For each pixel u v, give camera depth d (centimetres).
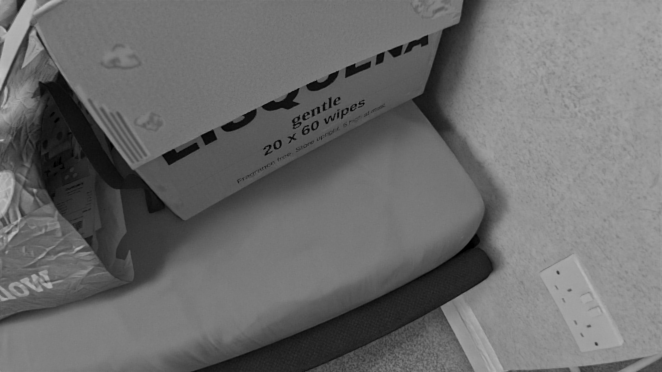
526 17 29.0
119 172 42.1
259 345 38.5
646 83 18.8
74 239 25.3
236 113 26.5
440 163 42.6
